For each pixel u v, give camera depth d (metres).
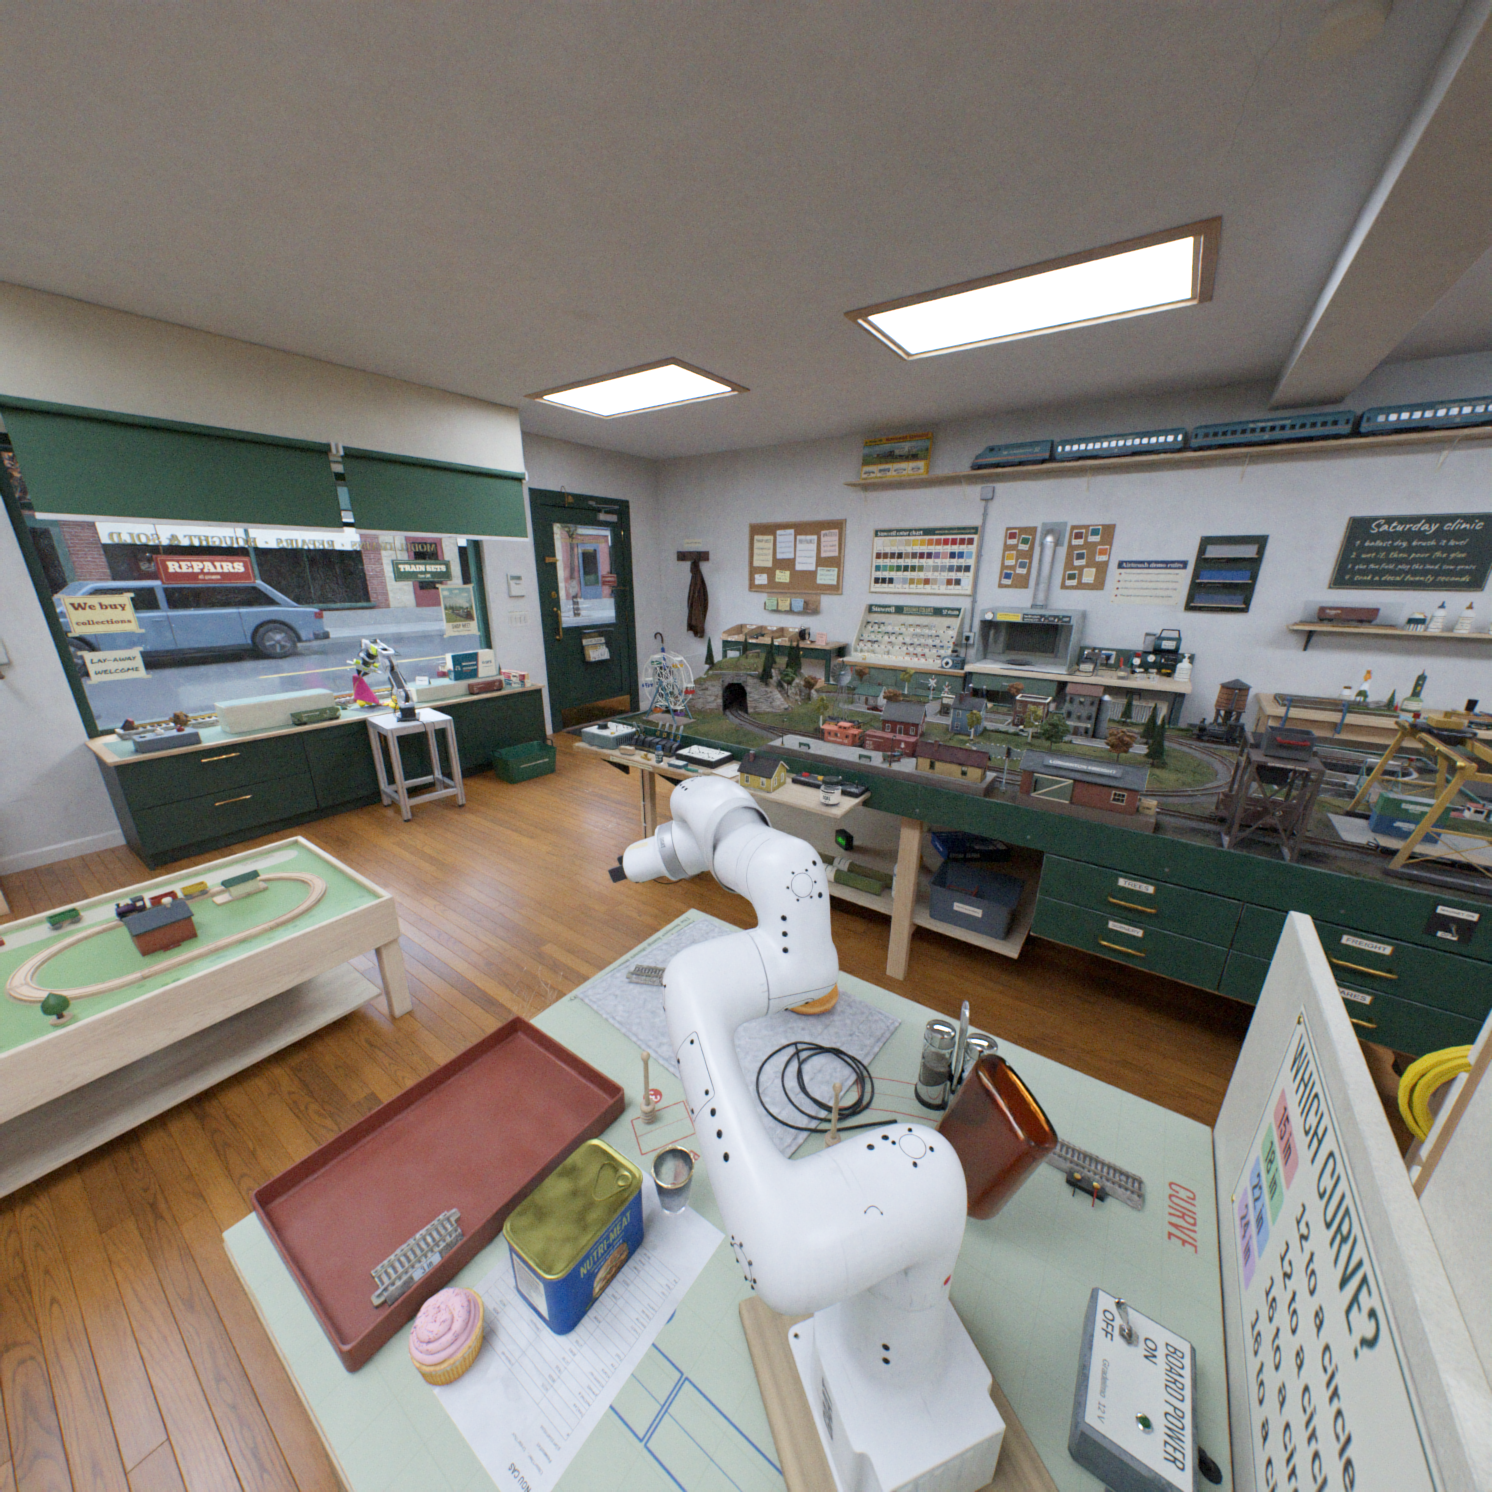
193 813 3.174
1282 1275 0.468
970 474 4.319
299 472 3.234
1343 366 2.714
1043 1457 0.481
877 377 3.461
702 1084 0.445
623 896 2.886
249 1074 1.861
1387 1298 0.330
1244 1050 0.714
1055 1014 2.139
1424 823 1.358
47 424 2.505
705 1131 0.430
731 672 2.976
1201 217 1.876
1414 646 3.381
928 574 4.836
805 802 1.961
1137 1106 0.798
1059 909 1.792
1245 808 1.615
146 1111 1.625
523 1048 0.881
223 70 1.347
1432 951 1.334
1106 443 3.828
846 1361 0.466
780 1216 0.375
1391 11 1.184
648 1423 0.499
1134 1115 0.785
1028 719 2.442
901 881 2.195
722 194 1.779
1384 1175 0.372
